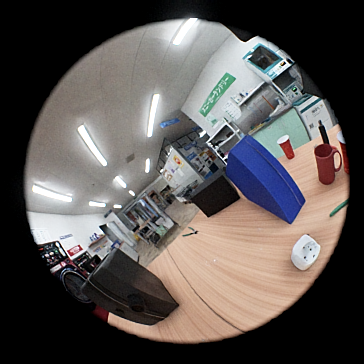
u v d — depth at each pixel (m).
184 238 0.534
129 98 0.921
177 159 3.501
